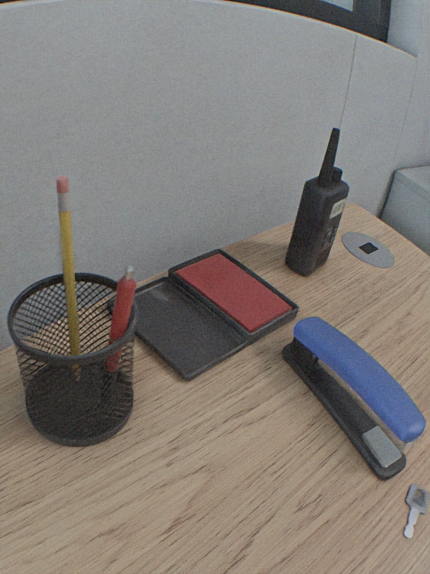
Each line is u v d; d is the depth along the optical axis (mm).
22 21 228
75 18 246
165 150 428
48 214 416
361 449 363
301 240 441
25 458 364
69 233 289
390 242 535
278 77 402
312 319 383
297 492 351
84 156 383
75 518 341
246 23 311
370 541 331
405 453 369
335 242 519
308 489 353
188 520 341
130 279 262
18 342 291
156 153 425
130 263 540
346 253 509
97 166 401
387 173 718
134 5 253
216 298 432
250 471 360
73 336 356
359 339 433
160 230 525
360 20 402
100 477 357
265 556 327
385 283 484
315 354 374
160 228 522
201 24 298
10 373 404
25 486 353
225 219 576
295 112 468
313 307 453
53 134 344
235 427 379
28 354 291
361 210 574
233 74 374
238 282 445
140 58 313
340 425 377
